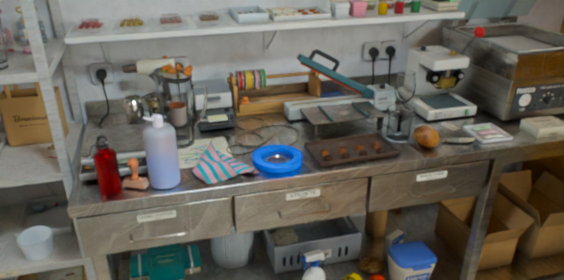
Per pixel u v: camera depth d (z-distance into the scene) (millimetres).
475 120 1798
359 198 1535
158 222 1386
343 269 2081
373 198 1549
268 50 1959
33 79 1358
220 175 1432
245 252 2083
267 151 1551
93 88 1857
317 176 1451
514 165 2614
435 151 1572
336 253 2091
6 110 1616
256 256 2165
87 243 1359
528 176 2333
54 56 1503
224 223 1446
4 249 1720
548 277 2047
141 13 1776
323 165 1481
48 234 1719
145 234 1394
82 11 1722
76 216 1309
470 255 1853
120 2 1741
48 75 1365
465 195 1647
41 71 1353
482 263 2051
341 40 2025
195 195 1374
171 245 2150
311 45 2001
